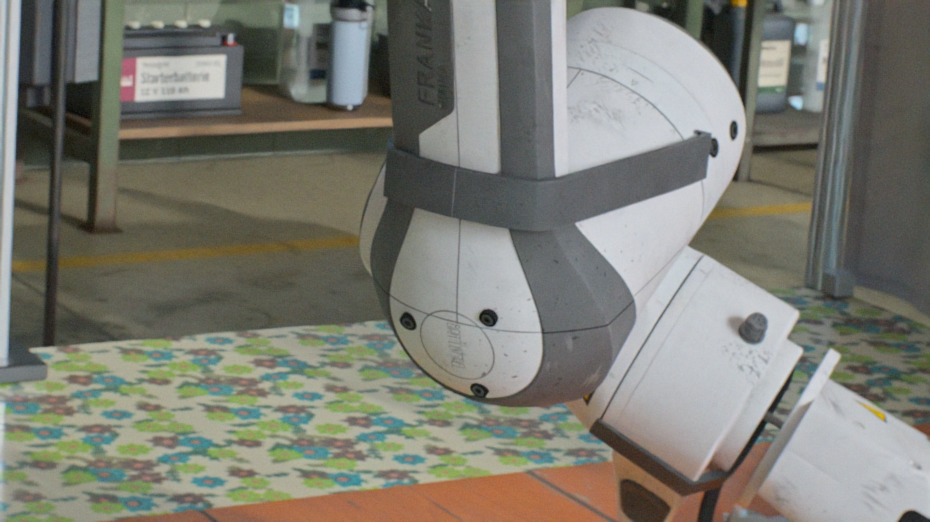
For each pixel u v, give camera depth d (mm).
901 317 2007
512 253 949
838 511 1052
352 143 6369
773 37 6524
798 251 5676
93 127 5386
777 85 6564
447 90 930
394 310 988
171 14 6042
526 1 902
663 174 993
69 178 5883
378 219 1100
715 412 1066
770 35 6516
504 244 948
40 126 5623
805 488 1056
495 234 948
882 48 2052
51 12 4224
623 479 1133
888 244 2072
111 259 5204
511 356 965
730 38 6496
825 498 1054
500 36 911
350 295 5061
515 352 964
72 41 4272
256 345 1812
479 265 954
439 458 1599
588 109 1002
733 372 1066
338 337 1846
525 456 1614
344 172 6143
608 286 965
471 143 936
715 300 1080
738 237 5767
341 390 1723
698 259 1098
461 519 1492
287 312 4910
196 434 1612
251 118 5713
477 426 1667
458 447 1622
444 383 995
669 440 1077
